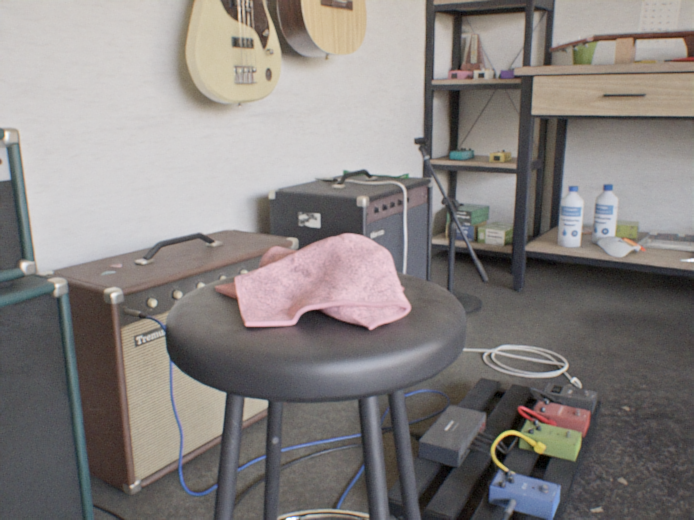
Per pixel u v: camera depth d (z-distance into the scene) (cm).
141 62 170.8
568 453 143.3
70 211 158.7
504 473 132.1
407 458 85.4
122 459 136.1
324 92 240.9
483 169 299.1
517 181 291.9
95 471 143.3
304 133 233.7
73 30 153.6
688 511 133.7
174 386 144.2
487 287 283.9
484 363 205.6
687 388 187.8
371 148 274.1
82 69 156.8
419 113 306.9
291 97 224.9
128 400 134.6
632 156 296.8
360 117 263.8
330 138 247.8
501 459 152.5
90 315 132.0
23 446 111.6
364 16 222.6
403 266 212.8
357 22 219.3
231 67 175.4
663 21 279.3
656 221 297.3
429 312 68.6
